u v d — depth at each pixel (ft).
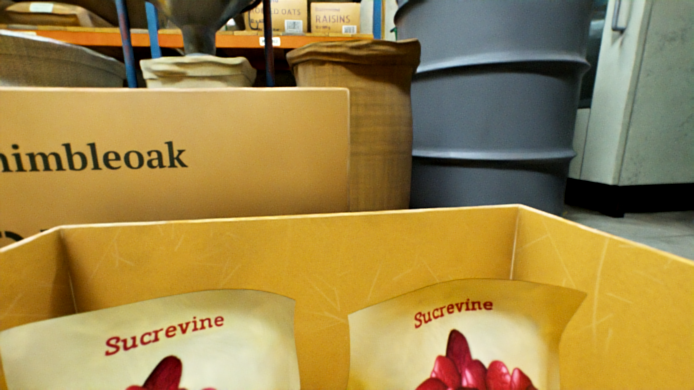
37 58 1.925
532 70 2.719
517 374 0.523
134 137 0.804
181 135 0.818
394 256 0.803
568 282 0.676
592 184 6.254
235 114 0.824
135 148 0.810
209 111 0.814
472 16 2.760
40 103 0.764
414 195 3.481
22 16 5.283
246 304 0.521
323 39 5.746
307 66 2.213
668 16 3.467
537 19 2.640
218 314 0.521
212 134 0.827
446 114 3.038
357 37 5.811
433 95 3.106
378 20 5.790
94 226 0.699
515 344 0.542
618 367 0.580
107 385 0.448
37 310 0.626
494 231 0.825
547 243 0.729
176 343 0.496
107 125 0.791
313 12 5.949
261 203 0.879
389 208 2.387
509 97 2.780
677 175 3.893
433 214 0.793
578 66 2.823
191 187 0.847
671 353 0.497
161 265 0.734
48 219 0.819
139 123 0.799
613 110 3.758
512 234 0.833
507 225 0.826
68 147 0.790
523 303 0.541
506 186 2.936
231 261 0.753
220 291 0.510
